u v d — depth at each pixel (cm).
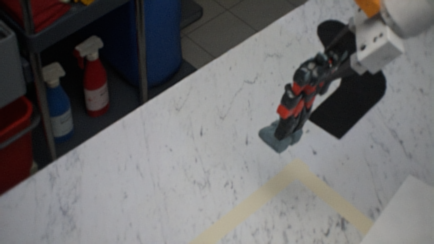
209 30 287.9
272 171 134.6
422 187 132.8
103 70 230.7
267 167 135.1
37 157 228.5
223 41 284.3
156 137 138.9
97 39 222.7
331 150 137.8
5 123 225.7
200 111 143.1
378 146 138.6
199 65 276.1
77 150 136.6
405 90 147.7
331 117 142.5
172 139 138.7
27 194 130.3
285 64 151.4
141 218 127.8
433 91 147.7
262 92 146.5
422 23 105.1
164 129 140.2
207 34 286.5
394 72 150.7
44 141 232.5
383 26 107.5
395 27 106.5
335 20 159.6
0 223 126.3
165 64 241.2
